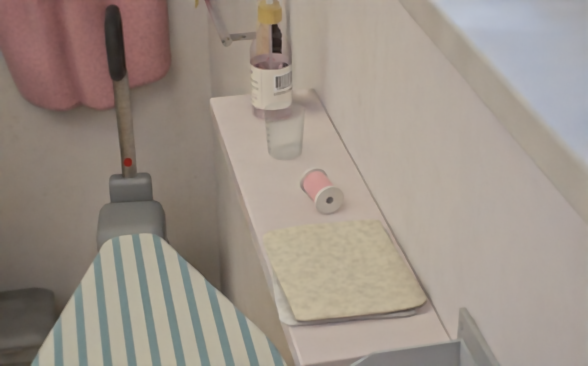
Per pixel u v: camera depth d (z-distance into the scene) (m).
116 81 2.141
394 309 0.944
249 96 1.338
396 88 1.002
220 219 2.588
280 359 1.486
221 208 2.540
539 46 0.742
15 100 2.392
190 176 2.575
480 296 0.840
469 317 0.865
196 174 2.576
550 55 0.728
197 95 2.477
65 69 2.306
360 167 1.172
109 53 2.080
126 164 2.302
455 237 0.884
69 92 2.328
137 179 2.325
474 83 0.749
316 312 0.939
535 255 0.724
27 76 2.292
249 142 1.233
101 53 2.281
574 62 0.718
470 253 0.852
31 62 2.275
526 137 0.670
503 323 0.798
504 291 0.788
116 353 1.499
